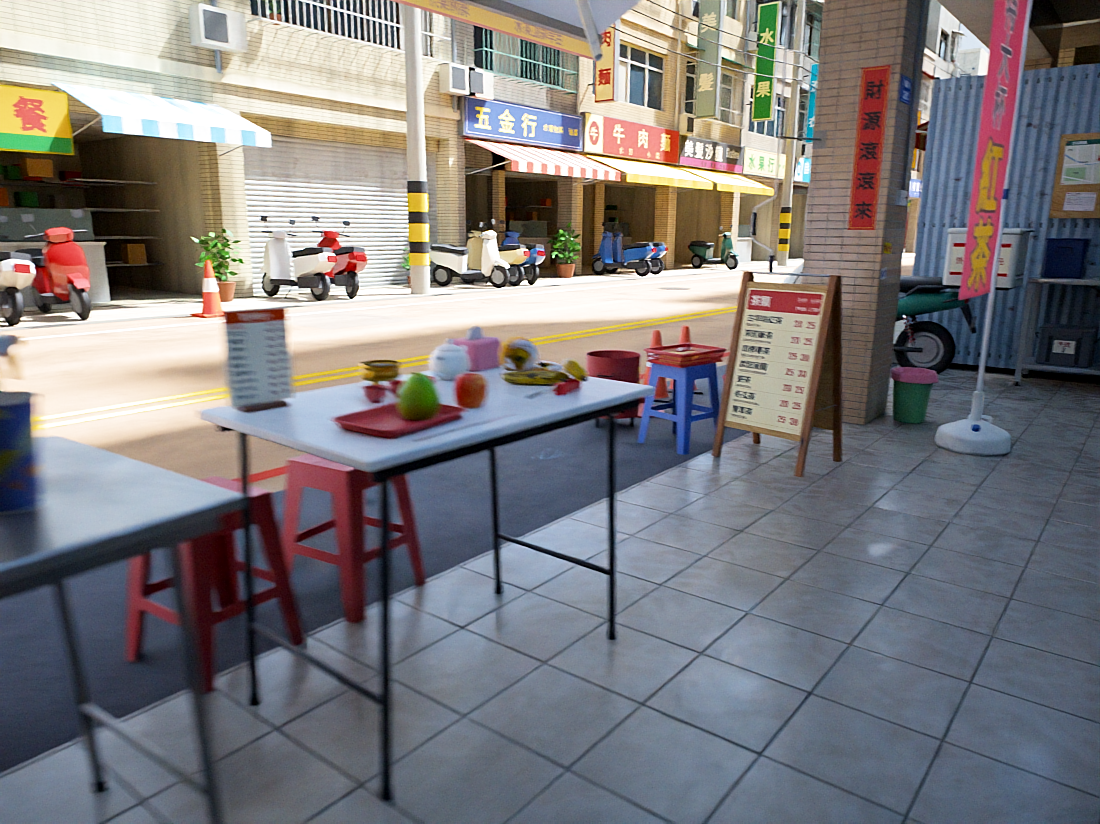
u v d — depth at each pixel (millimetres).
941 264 6530
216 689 1949
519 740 1759
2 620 2278
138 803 1560
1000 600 2448
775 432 3750
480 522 3067
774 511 3212
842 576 2610
